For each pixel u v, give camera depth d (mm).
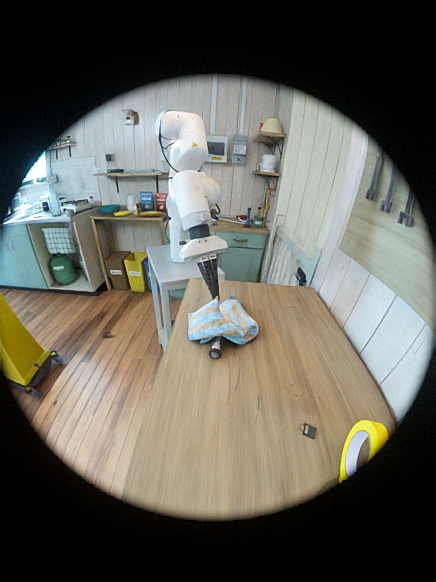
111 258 2067
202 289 746
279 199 1482
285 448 312
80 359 1423
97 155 1760
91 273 1997
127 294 2221
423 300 317
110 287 2263
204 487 259
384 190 421
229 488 259
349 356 497
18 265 1896
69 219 1589
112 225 2165
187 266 936
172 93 1455
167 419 347
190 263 968
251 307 665
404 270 371
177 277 836
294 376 441
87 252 1895
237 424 347
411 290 350
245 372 446
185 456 296
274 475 275
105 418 1081
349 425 342
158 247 1137
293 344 528
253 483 265
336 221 684
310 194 1444
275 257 1549
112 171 1711
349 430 333
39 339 1539
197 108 1533
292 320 617
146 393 1250
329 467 279
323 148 1258
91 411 1105
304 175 1373
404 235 369
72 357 1429
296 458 297
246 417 359
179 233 899
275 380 431
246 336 515
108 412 1115
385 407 368
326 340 547
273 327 584
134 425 1069
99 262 2127
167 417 350
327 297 726
